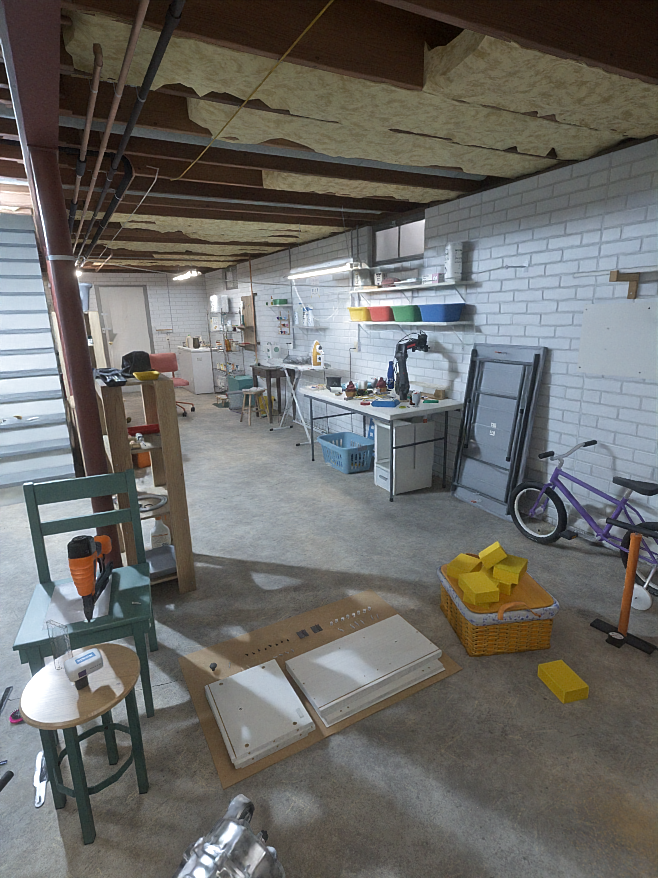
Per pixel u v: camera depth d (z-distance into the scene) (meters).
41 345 5.126
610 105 2.061
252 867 1.122
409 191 3.461
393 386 4.537
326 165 3.004
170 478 2.467
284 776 1.597
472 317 3.661
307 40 1.625
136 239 5.474
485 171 2.978
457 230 3.669
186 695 1.944
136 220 4.258
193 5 1.449
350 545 3.115
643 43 1.811
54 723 1.287
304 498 3.914
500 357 3.430
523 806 1.485
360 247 4.823
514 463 3.279
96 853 1.398
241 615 2.436
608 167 2.661
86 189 3.282
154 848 1.403
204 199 3.650
